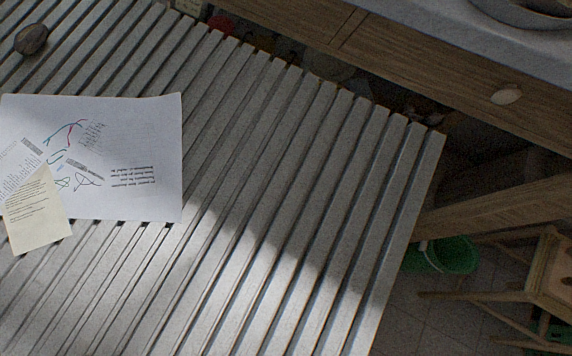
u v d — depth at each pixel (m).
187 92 0.455
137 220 0.381
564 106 0.495
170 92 0.440
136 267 0.363
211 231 0.378
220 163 0.405
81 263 0.365
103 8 0.490
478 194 1.088
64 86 0.455
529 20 0.414
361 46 0.581
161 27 0.478
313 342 0.338
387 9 0.471
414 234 0.951
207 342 0.349
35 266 0.365
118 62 0.457
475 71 0.518
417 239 0.963
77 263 0.365
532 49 0.423
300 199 0.389
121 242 0.373
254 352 0.335
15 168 0.402
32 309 0.352
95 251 0.369
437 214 0.886
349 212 0.391
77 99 0.436
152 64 0.456
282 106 0.434
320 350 0.336
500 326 1.110
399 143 0.428
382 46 0.562
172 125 0.421
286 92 0.440
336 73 1.074
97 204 0.387
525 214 0.687
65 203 0.388
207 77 0.448
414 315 1.122
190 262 0.365
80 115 0.428
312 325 0.343
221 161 0.406
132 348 0.336
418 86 0.589
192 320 0.356
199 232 0.376
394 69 0.584
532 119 0.533
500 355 1.081
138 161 0.405
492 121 0.571
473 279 1.162
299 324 0.352
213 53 0.477
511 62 0.446
